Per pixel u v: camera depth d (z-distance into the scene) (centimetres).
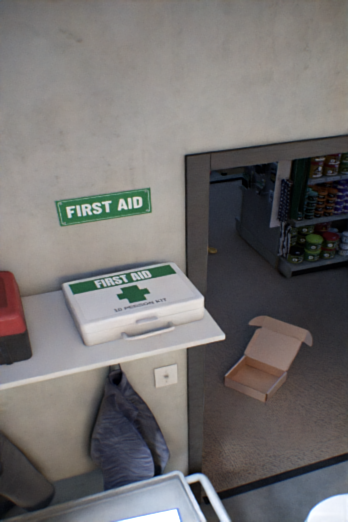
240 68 105.8
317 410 289.2
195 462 211.8
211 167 118.2
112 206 117.9
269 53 105.6
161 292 116.3
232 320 356.3
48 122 100.5
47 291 128.6
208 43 100.2
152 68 100.0
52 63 93.6
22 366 106.8
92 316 109.3
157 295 115.4
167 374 166.5
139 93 102.5
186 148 114.2
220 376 311.7
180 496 168.5
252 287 389.0
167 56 99.4
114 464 170.8
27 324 118.2
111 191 115.4
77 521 161.4
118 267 130.8
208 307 368.8
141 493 169.5
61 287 129.2
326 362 321.2
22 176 106.2
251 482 251.3
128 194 117.1
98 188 113.8
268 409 290.1
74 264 125.7
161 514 162.9
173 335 114.7
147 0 91.6
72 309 111.9
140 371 161.9
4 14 85.9
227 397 297.7
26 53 91.1
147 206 121.0
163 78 102.0
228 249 435.5
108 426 156.2
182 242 132.1
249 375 312.0
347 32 108.0
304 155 124.5
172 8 93.8
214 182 548.1
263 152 120.1
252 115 114.0
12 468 152.0
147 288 117.7
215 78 105.5
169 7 93.6
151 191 118.8
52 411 161.2
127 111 104.2
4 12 85.7
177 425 190.4
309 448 268.0
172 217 125.7
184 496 168.5
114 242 125.1
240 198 518.0
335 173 344.9
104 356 109.1
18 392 150.1
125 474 175.4
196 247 133.1
